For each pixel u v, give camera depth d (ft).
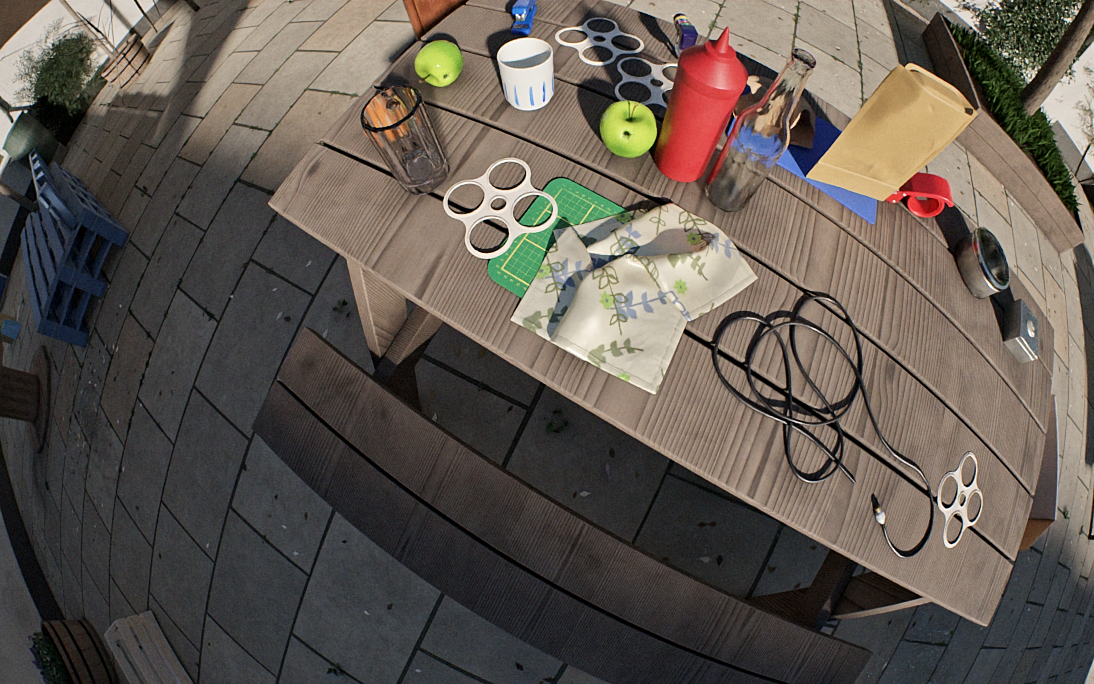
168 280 4.516
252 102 5.246
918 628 3.071
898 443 1.422
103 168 5.605
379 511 2.357
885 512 1.359
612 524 3.683
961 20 4.874
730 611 2.138
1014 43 3.719
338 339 4.170
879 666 3.017
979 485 1.326
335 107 4.983
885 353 1.554
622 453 3.827
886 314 1.554
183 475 3.859
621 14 2.019
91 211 3.717
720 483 1.442
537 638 2.155
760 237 1.649
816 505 1.394
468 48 1.979
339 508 2.363
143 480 3.838
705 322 1.575
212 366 4.169
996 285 1.352
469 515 2.343
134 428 4.016
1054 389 3.560
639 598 2.194
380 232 1.714
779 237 1.648
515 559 2.277
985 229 1.421
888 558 1.307
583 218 1.678
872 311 1.559
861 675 3.023
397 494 2.379
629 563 2.248
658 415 1.505
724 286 1.601
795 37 5.155
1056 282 4.008
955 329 1.520
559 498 3.755
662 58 1.912
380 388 2.528
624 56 1.917
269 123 5.046
